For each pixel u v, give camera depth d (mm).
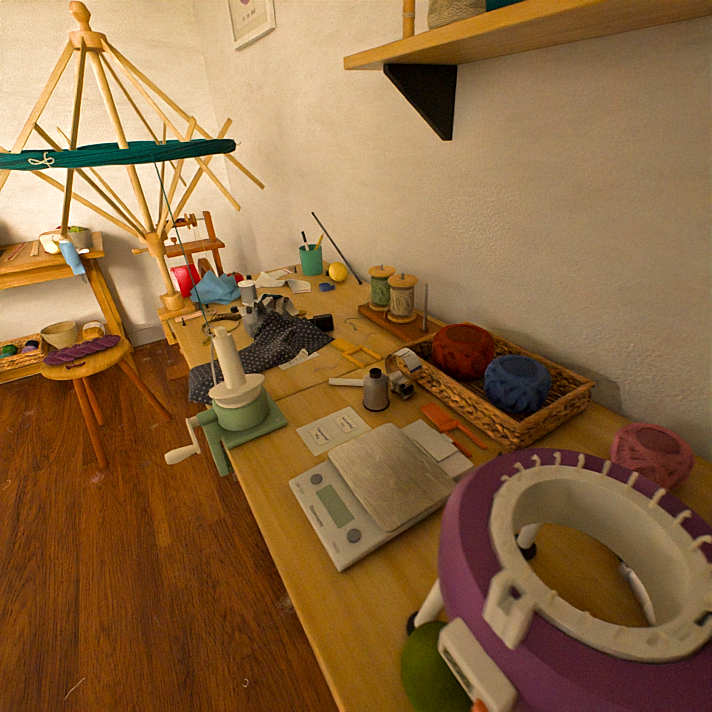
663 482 495
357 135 1090
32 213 1946
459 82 752
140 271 2319
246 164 1986
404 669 320
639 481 309
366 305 1029
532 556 443
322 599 420
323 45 1095
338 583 433
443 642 243
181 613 1091
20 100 1759
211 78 2035
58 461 1627
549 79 610
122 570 1207
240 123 1873
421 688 303
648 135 524
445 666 305
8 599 1147
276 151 1609
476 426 637
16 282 1686
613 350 658
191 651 1010
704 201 496
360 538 461
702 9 409
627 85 527
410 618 393
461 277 914
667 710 191
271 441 634
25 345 1999
